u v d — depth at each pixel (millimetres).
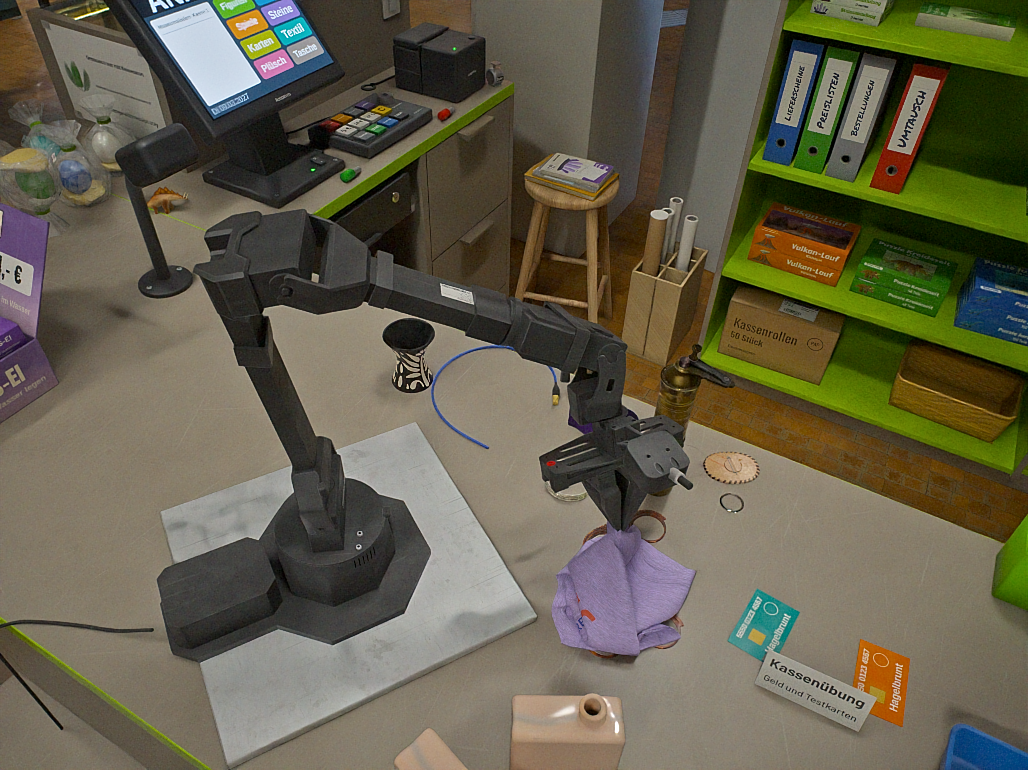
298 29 1555
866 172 2082
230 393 1155
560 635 878
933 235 2344
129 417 1112
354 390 1167
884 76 1854
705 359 2574
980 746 765
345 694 810
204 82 1388
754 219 2529
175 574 849
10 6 5029
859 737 804
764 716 817
